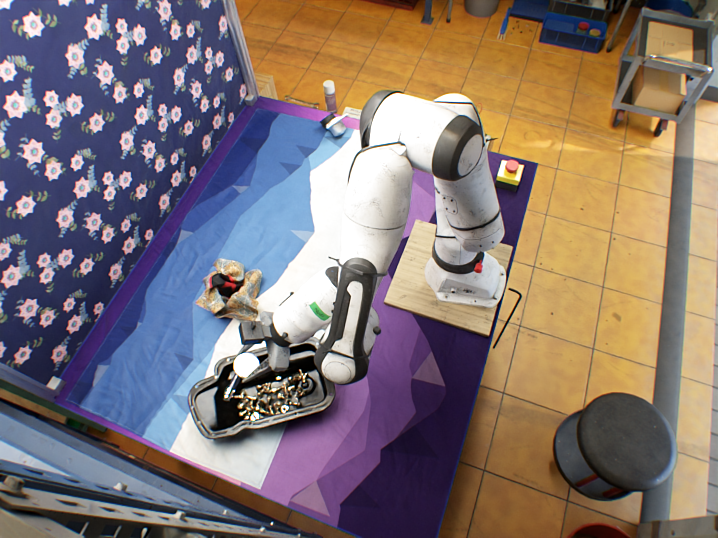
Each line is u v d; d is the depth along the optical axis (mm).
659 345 2208
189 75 1451
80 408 1259
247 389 1267
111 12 1118
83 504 311
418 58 3262
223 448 1197
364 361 873
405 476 1150
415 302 1355
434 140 751
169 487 1138
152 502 505
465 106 843
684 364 2161
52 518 308
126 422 1236
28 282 1122
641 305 2312
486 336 1309
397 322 1346
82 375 1303
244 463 1177
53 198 1122
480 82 3122
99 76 1142
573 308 2320
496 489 1943
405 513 1110
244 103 1789
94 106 1155
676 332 2231
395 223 794
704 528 1440
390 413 1225
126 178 1331
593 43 3169
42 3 953
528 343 2242
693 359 2171
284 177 1618
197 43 1441
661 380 2125
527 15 3450
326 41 3390
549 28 3186
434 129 751
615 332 2251
